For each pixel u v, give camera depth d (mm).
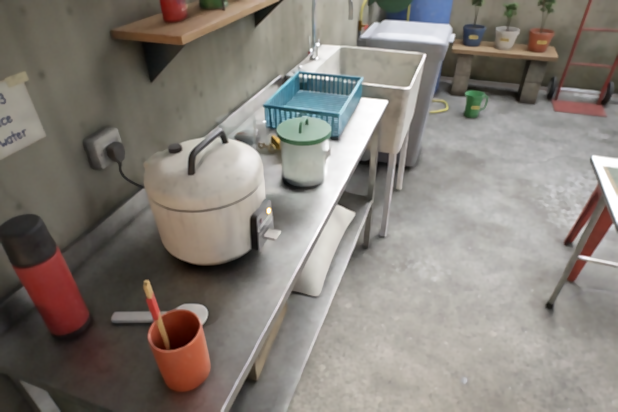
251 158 956
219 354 808
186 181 867
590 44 3902
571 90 3871
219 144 984
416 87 2151
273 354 1380
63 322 812
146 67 1116
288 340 1424
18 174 834
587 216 2169
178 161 921
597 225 1889
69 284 797
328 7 2424
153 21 1039
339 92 1953
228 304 909
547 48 3775
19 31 784
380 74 2388
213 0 1140
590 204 2080
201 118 1409
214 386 754
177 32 947
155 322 722
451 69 4440
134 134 1121
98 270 997
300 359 1364
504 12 3667
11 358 805
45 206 905
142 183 1189
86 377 771
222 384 757
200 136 1424
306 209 1187
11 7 763
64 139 918
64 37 872
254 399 1255
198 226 889
